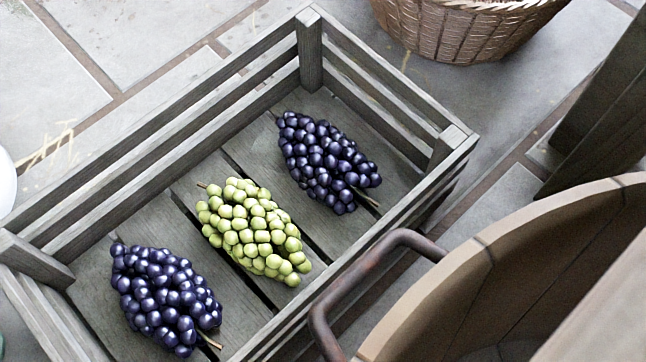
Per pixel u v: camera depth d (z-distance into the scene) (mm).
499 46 693
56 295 572
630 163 494
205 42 763
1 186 630
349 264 488
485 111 712
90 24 785
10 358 585
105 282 601
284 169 658
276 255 566
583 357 140
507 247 286
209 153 663
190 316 568
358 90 729
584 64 742
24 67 753
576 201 292
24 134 706
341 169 600
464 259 279
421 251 350
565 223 293
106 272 605
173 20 786
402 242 351
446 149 528
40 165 686
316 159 602
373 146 670
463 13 602
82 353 499
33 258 518
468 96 722
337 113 691
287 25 594
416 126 590
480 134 697
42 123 713
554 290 421
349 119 687
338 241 617
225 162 663
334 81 675
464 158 564
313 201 639
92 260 612
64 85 739
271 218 580
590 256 364
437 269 281
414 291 276
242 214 575
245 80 611
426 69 742
